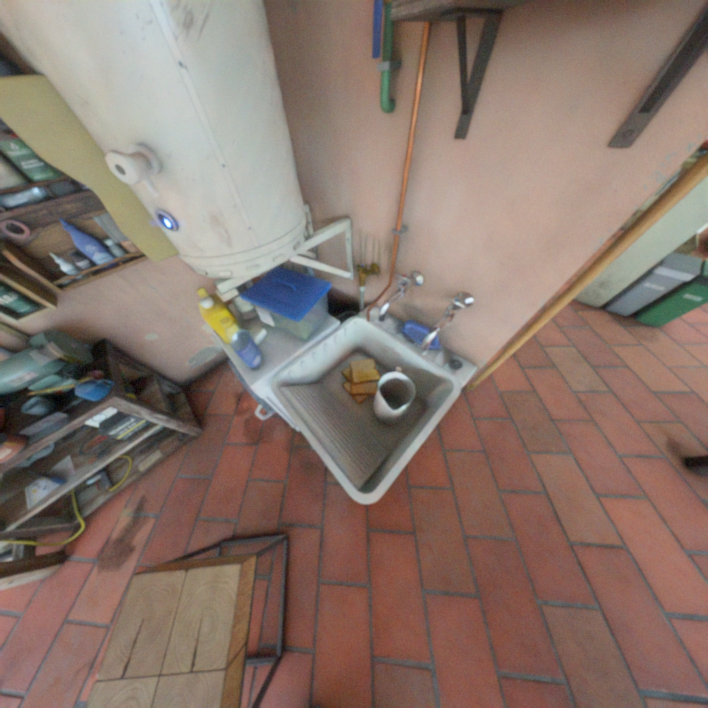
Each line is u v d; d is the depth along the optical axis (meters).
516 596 0.817
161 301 1.146
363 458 0.647
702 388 1.230
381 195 0.607
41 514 1.128
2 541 0.890
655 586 0.802
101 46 0.268
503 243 0.457
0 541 0.886
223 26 0.302
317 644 0.788
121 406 0.889
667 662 0.703
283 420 1.331
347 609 0.834
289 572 0.912
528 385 1.332
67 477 0.956
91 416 0.813
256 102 0.375
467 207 0.467
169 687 0.486
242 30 0.322
